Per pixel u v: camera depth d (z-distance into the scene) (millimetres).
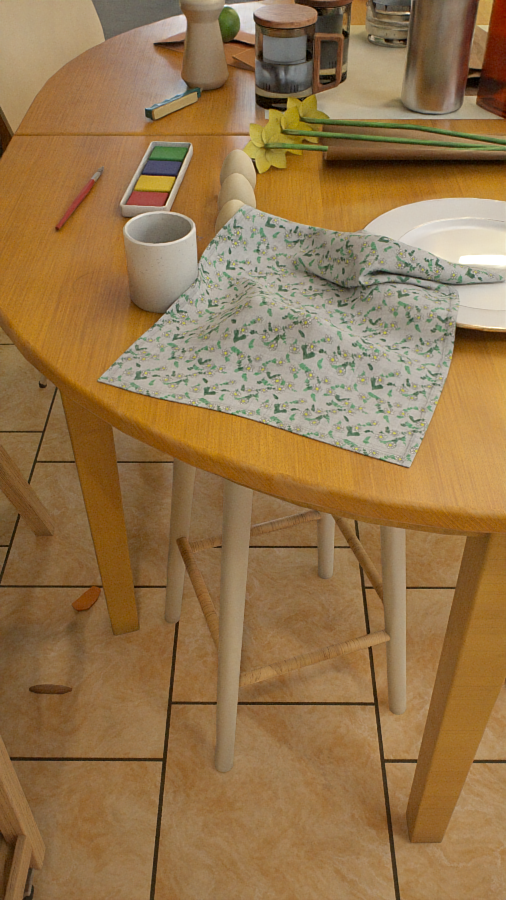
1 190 1041
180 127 1188
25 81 1642
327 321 818
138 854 1168
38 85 1678
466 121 1201
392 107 1241
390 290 817
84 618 1464
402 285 827
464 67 1182
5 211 999
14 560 1562
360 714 1326
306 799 1225
